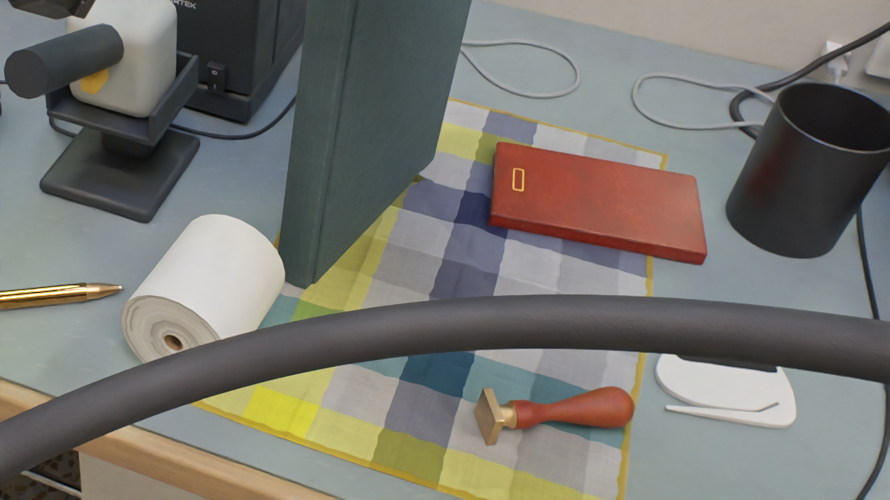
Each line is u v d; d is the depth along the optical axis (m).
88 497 0.781
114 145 0.790
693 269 0.756
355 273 0.732
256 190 0.794
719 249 0.773
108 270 0.725
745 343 0.114
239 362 0.129
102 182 0.773
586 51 0.958
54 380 0.653
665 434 0.648
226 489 0.616
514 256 0.755
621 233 0.760
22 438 0.125
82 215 0.764
